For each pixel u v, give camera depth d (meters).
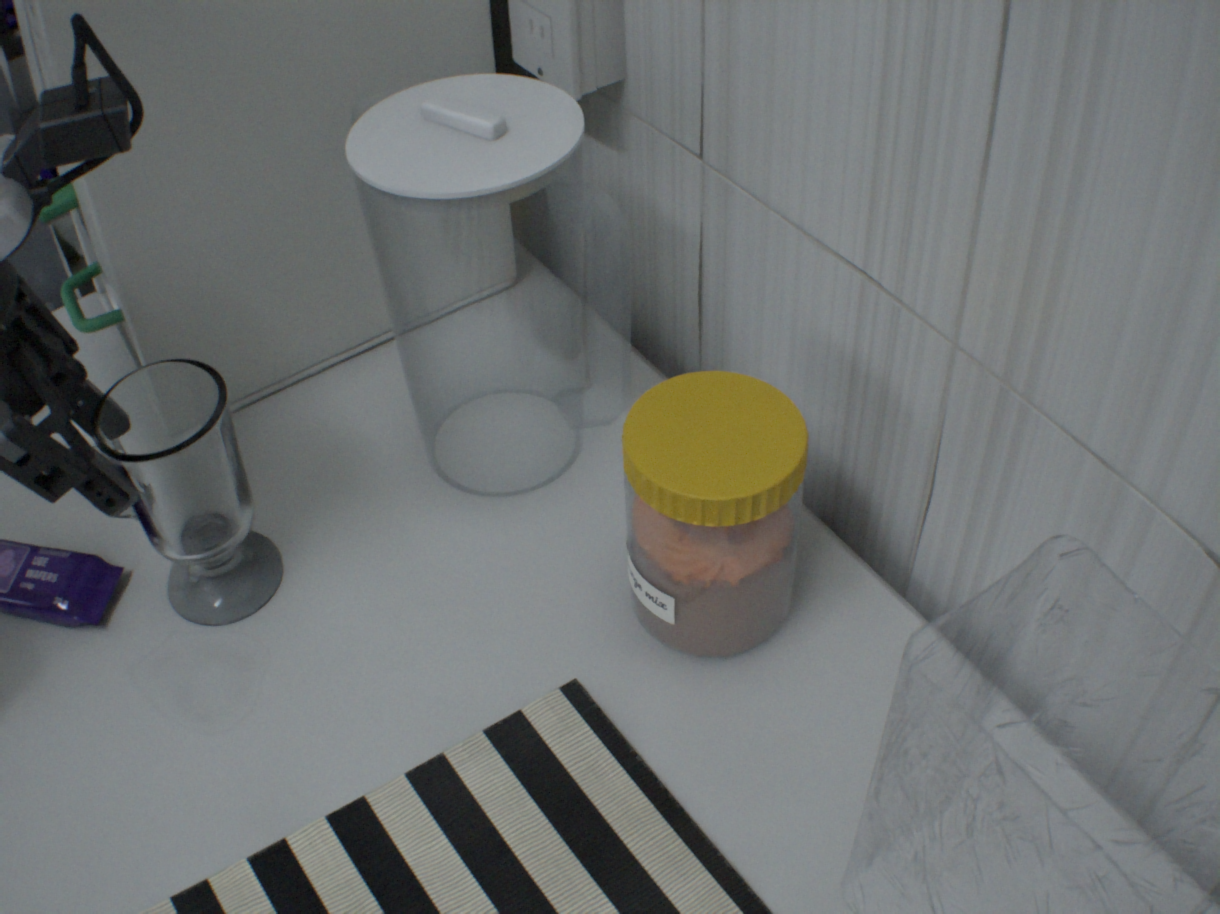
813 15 0.548
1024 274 0.512
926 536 0.668
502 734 0.616
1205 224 0.412
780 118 0.609
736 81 0.626
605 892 0.554
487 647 0.657
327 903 0.549
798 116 0.596
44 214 0.695
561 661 0.650
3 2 0.943
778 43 0.581
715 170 0.685
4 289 0.498
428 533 0.714
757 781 0.597
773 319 0.704
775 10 0.570
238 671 0.647
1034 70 0.450
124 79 0.467
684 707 0.629
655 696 0.634
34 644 0.658
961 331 0.567
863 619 0.665
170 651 0.656
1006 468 0.582
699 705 0.630
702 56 0.642
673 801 0.588
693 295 0.770
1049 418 0.541
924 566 0.683
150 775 0.600
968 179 0.515
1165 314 0.451
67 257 1.299
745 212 0.677
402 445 0.765
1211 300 0.426
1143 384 0.478
